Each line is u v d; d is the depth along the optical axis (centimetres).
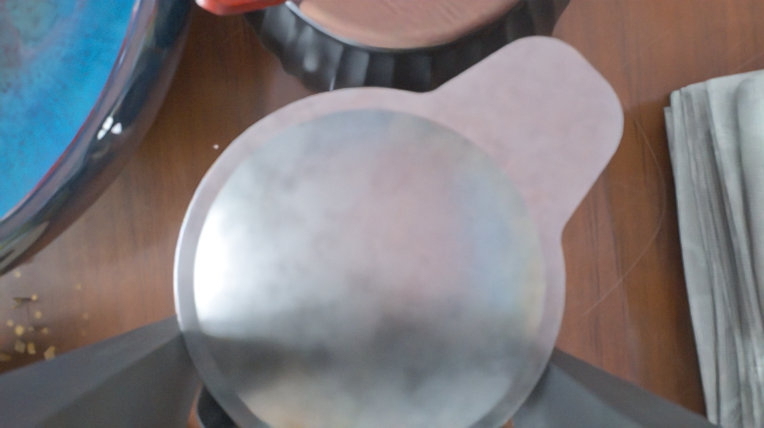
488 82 10.2
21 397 6.3
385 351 9.7
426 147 10.0
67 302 18.8
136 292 18.8
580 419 8.8
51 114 15.9
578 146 10.2
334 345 9.7
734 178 14.3
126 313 18.8
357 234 9.6
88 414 6.8
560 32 18.1
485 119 10.2
